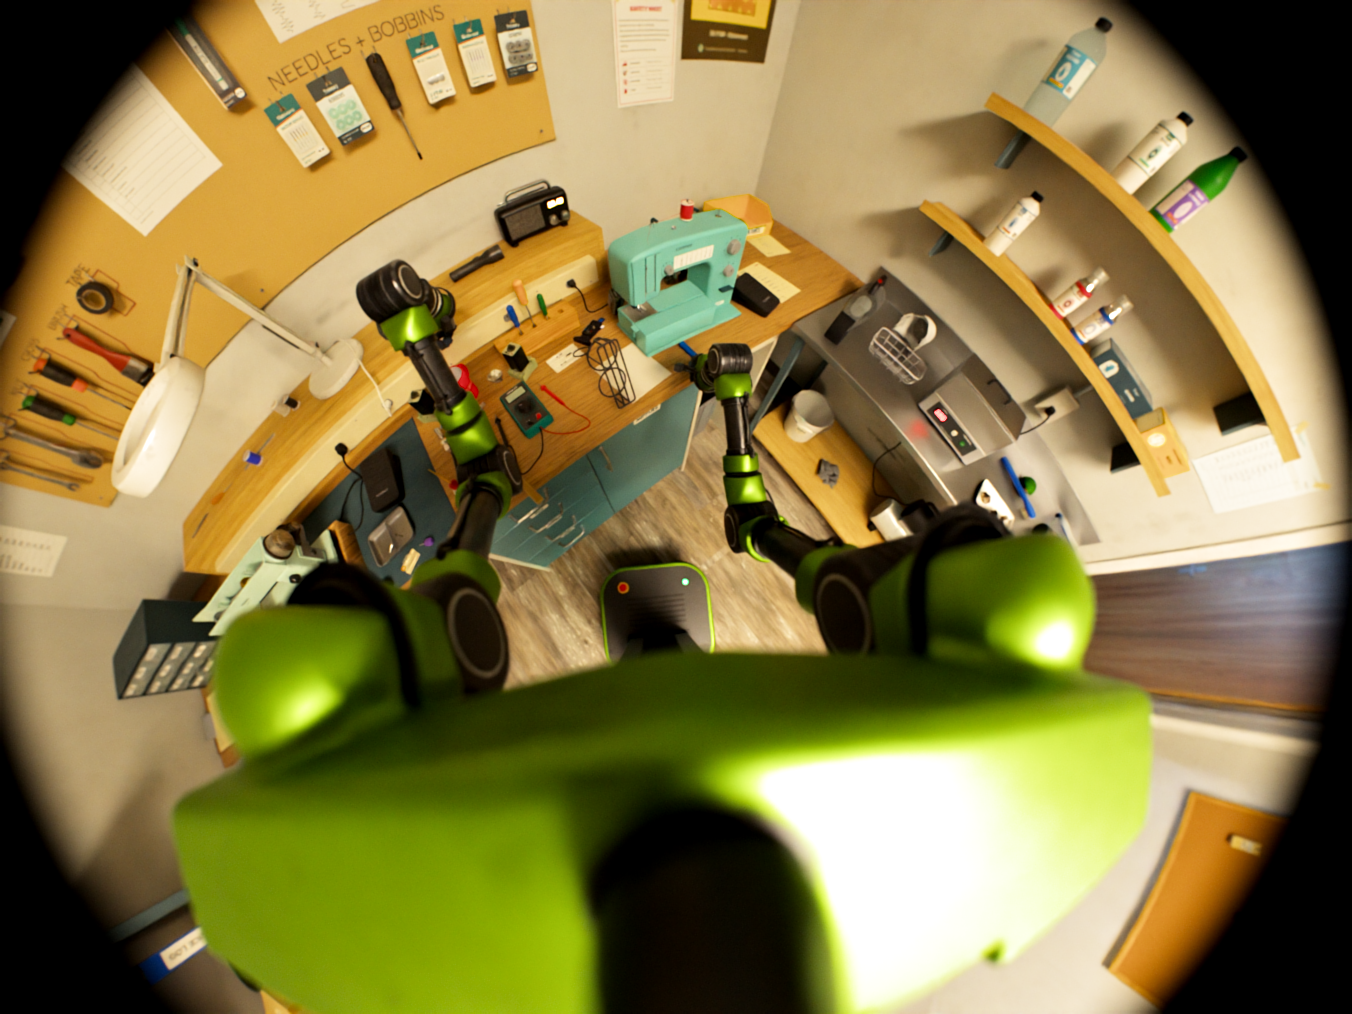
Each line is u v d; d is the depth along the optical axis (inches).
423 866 2.01
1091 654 36.94
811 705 3.04
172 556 18.10
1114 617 36.22
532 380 31.05
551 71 14.45
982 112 12.02
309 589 5.60
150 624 12.21
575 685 4.37
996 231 17.74
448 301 16.00
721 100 23.39
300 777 2.44
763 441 61.28
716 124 26.42
